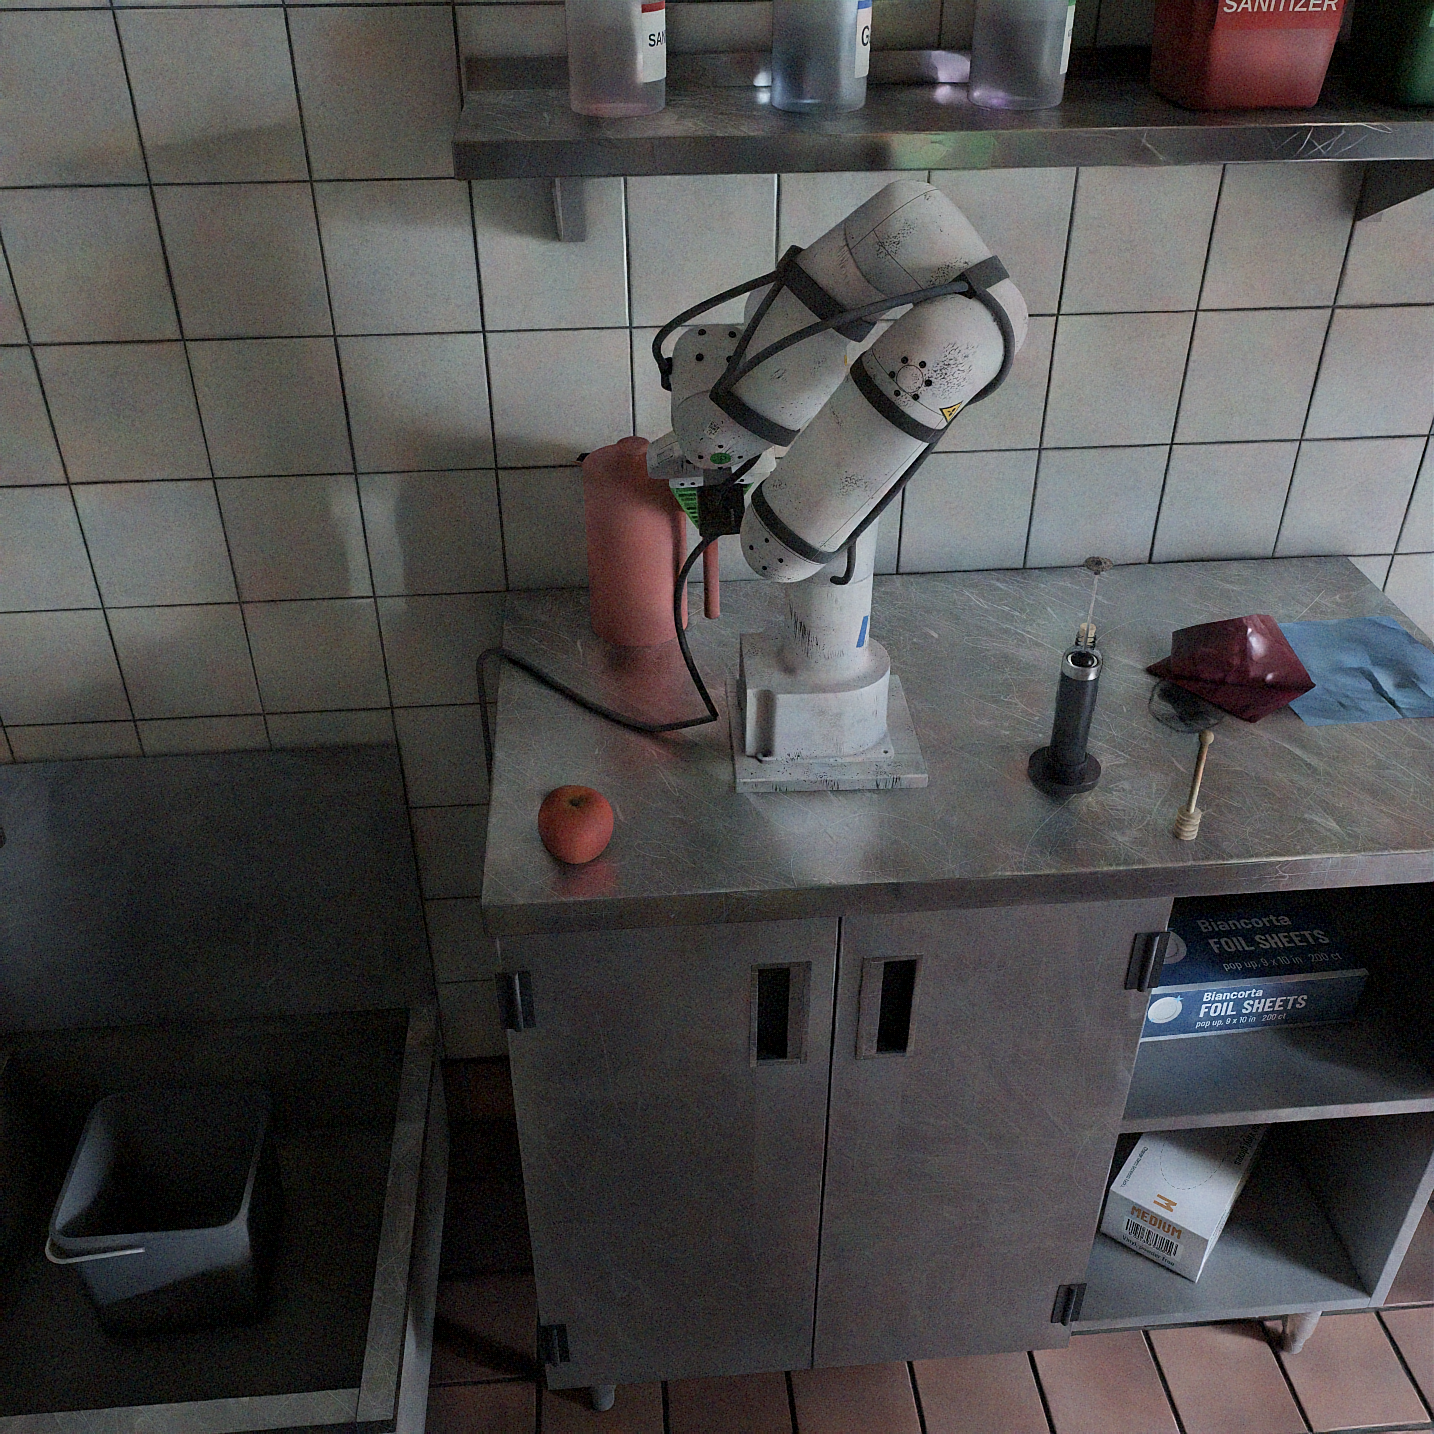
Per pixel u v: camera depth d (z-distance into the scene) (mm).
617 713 1399
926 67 1349
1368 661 1492
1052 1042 1359
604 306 1467
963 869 1207
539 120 1208
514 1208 2000
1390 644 1521
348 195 1385
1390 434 1627
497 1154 2080
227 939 1886
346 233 1405
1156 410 1585
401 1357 1551
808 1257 1514
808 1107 1381
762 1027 1353
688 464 1322
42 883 1808
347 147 1361
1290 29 1192
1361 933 1668
